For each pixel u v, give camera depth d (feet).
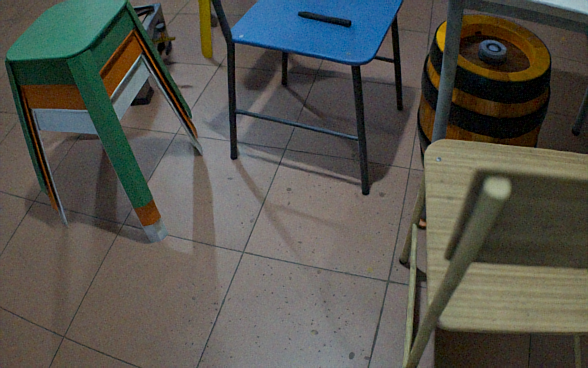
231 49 4.138
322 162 5.066
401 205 4.617
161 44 6.796
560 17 2.538
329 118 5.491
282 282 4.203
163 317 4.065
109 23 3.527
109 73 3.684
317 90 5.834
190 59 6.549
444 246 2.553
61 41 3.419
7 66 3.464
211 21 7.189
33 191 5.209
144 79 4.232
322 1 4.356
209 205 4.833
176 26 7.218
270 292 4.150
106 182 5.177
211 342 3.884
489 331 2.218
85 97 3.493
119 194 5.043
